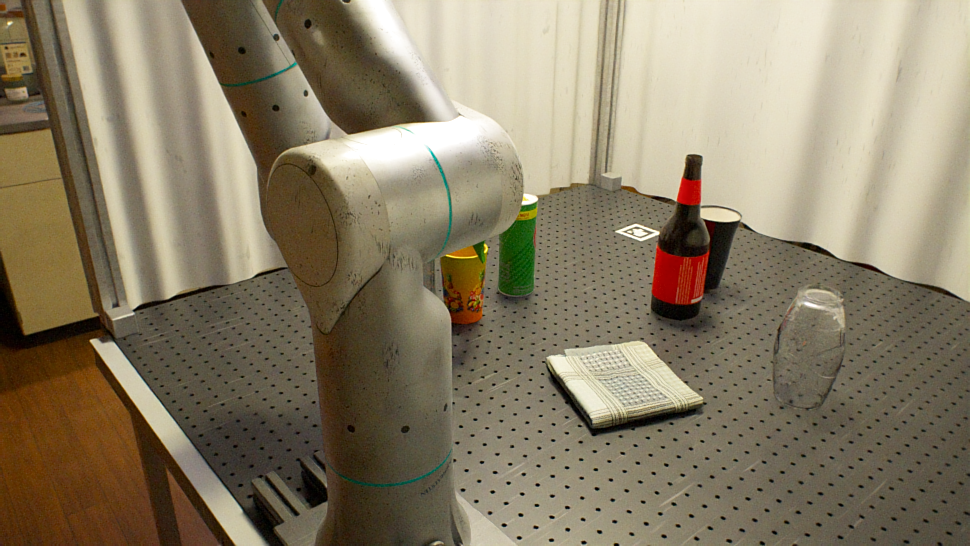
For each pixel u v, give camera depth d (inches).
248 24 31.21
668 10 67.20
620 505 34.80
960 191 53.42
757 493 35.63
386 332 24.12
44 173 98.94
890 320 51.43
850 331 49.98
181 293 116.21
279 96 33.08
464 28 62.27
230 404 41.74
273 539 32.67
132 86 47.37
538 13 67.13
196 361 45.77
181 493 80.65
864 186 58.00
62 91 42.93
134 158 48.80
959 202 53.70
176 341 47.91
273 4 26.64
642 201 73.02
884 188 57.49
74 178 44.84
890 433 39.95
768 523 33.84
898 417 41.26
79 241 49.06
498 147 25.66
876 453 38.42
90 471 83.71
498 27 64.13
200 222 53.18
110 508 78.49
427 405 26.12
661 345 48.07
